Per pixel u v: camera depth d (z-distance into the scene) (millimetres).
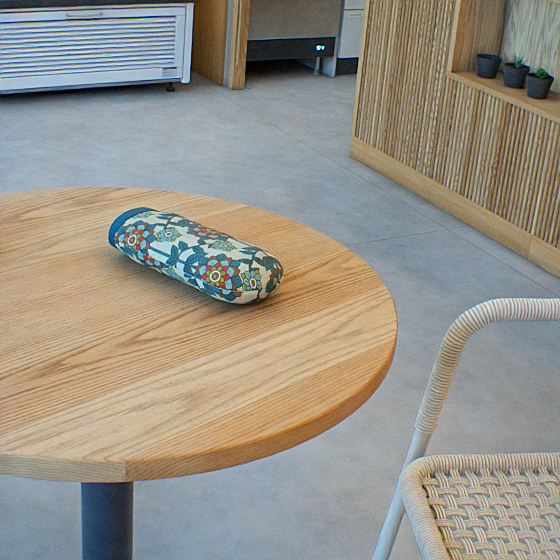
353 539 1843
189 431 828
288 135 4063
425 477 1304
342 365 948
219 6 4575
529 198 3065
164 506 1885
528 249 3100
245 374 919
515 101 3055
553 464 1342
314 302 1064
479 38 3304
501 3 3293
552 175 2966
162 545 1783
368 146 3767
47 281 1055
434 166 3445
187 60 4443
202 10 4728
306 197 3441
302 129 4154
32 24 4034
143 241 1071
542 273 3024
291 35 4766
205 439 820
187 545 1789
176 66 4427
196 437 821
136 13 4235
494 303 1280
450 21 3272
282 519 1880
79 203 1260
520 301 1286
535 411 2303
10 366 895
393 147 3634
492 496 1279
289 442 852
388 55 3583
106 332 967
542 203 3019
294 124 4209
